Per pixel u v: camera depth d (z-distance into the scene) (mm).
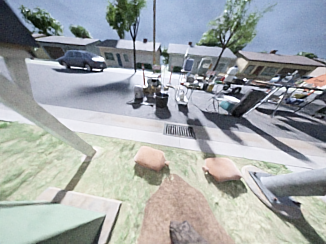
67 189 708
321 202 751
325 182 520
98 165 888
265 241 570
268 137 1525
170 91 3665
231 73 3562
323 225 655
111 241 522
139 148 1105
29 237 236
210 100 3064
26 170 798
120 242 522
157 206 662
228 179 808
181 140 1276
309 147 1394
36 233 258
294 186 634
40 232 266
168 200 695
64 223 348
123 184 769
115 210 602
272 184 751
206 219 625
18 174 767
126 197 690
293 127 1904
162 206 663
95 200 636
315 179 553
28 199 642
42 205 503
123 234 547
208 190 783
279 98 2651
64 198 631
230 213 668
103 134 1240
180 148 1146
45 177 757
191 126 1615
